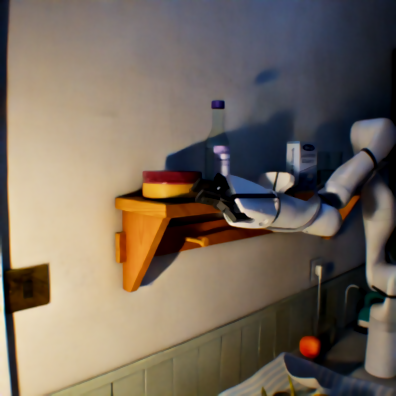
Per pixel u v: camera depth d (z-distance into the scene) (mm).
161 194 764
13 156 685
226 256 1113
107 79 808
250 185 745
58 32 724
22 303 707
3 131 669
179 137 959
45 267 735
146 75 876
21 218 703
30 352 728
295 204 772
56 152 742
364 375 1047
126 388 889
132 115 858
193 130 990
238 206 682
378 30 1785
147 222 780
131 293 890
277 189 761
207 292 1068
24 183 703
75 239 783
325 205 817
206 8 991
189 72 966
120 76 829
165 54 909
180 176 761
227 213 680
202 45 991
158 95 904
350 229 1685
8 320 696
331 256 1575
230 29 1060
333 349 1209
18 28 671
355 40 1611
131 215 825
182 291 1002
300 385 1005
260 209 704
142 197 845
